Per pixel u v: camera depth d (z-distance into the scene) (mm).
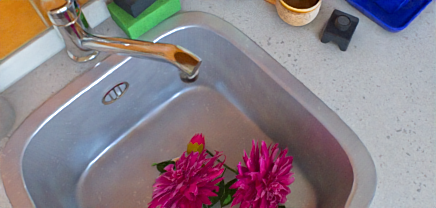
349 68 564
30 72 563
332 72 561
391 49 578
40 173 547
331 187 584
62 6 473
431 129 521
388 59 570
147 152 686
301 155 643
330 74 559
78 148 625
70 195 629
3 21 497
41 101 541
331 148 541
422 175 492
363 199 477
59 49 577
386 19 599
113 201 648
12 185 486
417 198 479
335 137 518
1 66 535
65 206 589
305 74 559
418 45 582
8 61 539
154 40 587
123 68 578
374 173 491
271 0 592
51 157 573
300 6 606
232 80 671
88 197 648
